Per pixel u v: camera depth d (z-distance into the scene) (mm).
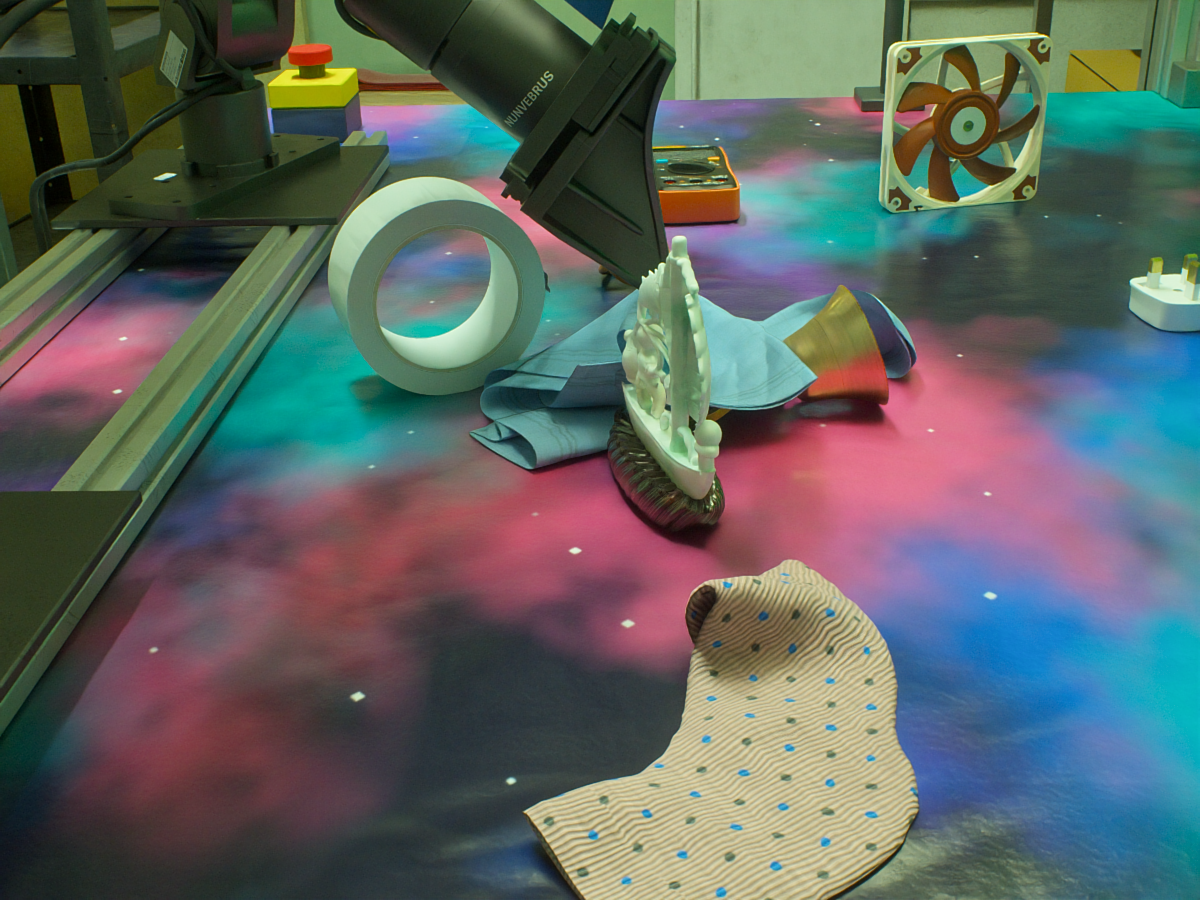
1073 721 483
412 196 717
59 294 851
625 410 697
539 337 823
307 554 601
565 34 645
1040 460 661
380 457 684
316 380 774
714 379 716
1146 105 1316
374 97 3554
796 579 547
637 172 670
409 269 942
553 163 659
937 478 648
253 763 475
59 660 534
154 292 914
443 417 725
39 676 520
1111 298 854
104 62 2715
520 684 511
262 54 966
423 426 715
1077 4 3047
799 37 3150
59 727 496
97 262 909
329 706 502
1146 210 1016
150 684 518
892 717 483
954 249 948
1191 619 537
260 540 613
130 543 609
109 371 794
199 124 977
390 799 456
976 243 958
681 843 426
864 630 517
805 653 510
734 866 417
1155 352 776
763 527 611
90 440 711
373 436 706
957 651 522
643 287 614
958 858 424
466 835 439
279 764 474
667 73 636
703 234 994
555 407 704
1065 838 431
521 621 549
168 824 448
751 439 691
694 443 576
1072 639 527
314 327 848
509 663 523
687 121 1310
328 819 448
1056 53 3096
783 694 495
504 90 640
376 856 432
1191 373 748
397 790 460
